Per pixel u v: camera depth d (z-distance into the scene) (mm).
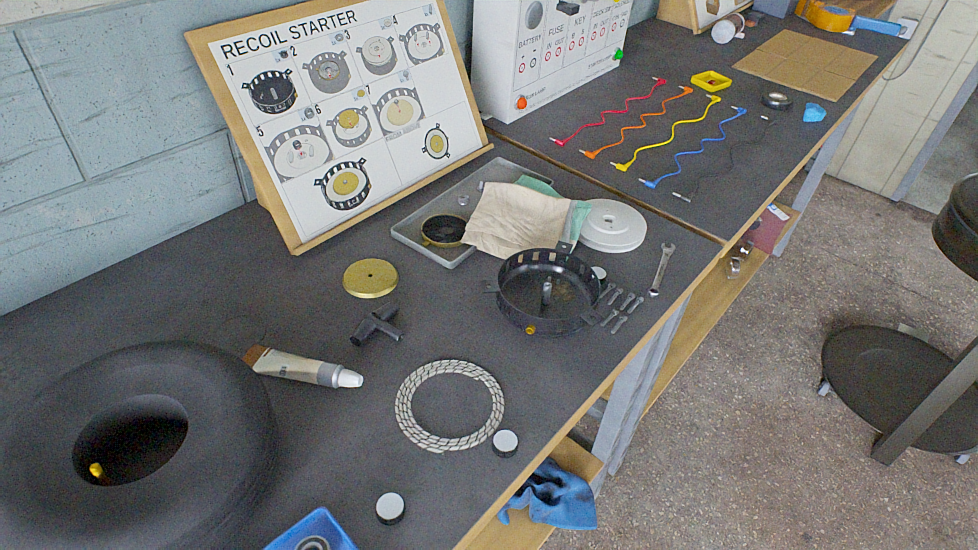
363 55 944
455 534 597
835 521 1560
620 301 866
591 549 1464
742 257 1977
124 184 813
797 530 1535
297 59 867
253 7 834
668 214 1046
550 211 980
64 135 727
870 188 2808
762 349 2003
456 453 665
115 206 818
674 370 1615
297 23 864
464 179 1052
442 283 870
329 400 706
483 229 934
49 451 556
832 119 1367
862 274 2338
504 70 1182
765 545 1500
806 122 1346
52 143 721
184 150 857
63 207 766
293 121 870
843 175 2859
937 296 2268
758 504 1582
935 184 2895
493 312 833
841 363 1887
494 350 781
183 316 790
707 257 957
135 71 755
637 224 983
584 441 1451
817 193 2765
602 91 1398
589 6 1275
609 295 874
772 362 1962
